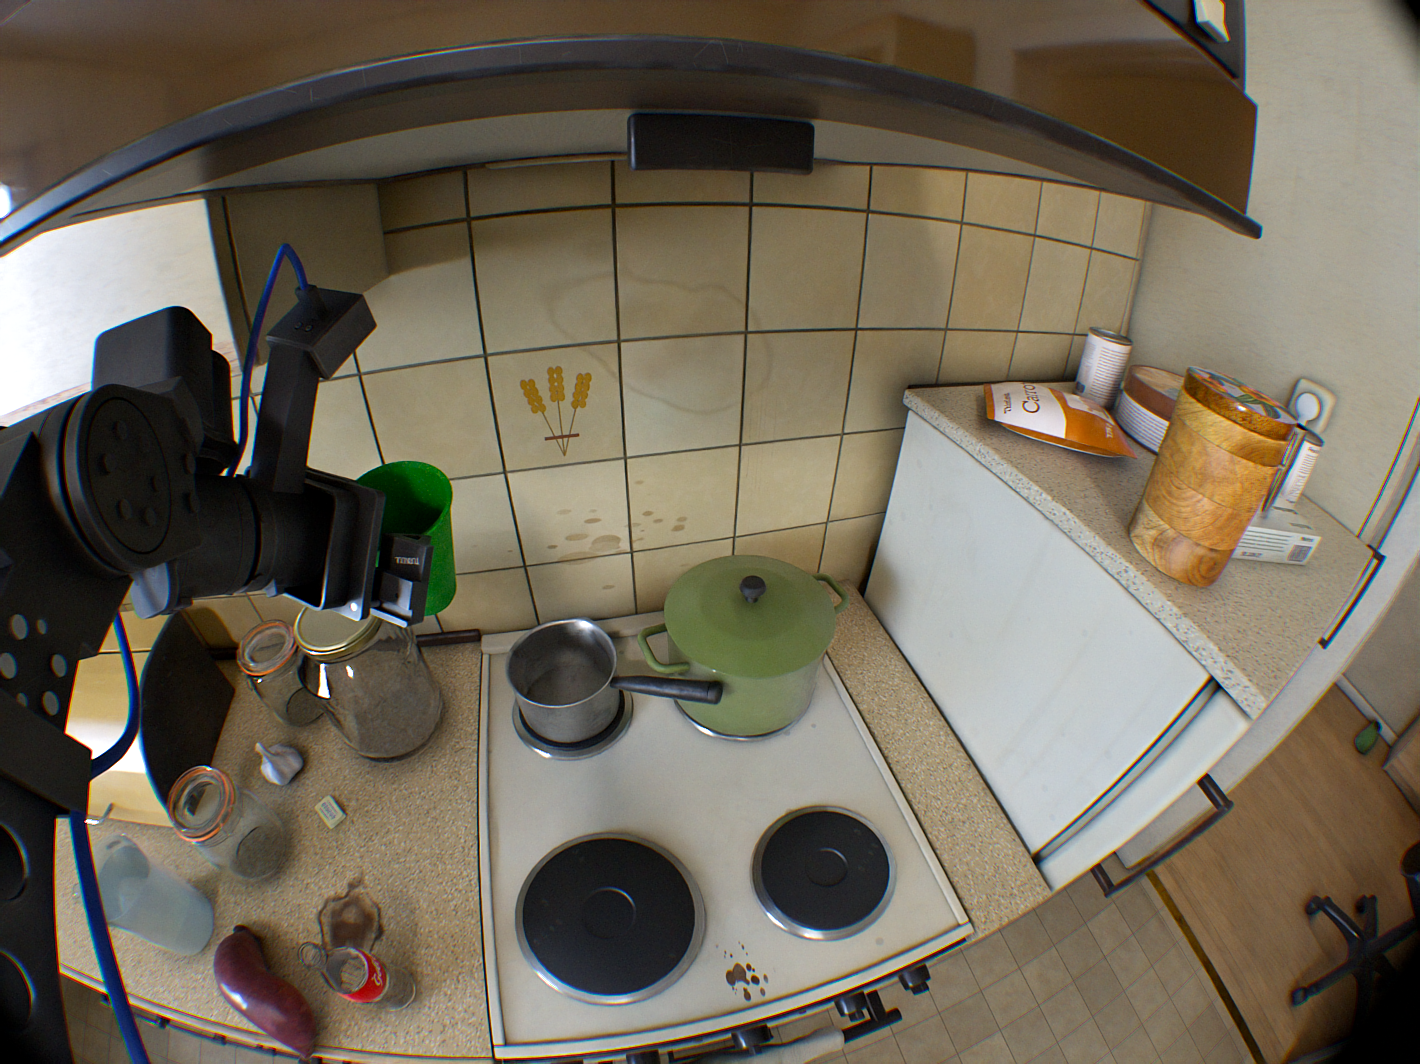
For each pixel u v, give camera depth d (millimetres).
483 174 464
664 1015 349
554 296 549
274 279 186
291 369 211
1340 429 377
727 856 501
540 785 575
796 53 88
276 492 217
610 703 623
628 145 185
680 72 90
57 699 64
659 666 582
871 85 94
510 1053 299
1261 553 337
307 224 297
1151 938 746
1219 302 560
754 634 587
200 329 171
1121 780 358
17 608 58
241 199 210
